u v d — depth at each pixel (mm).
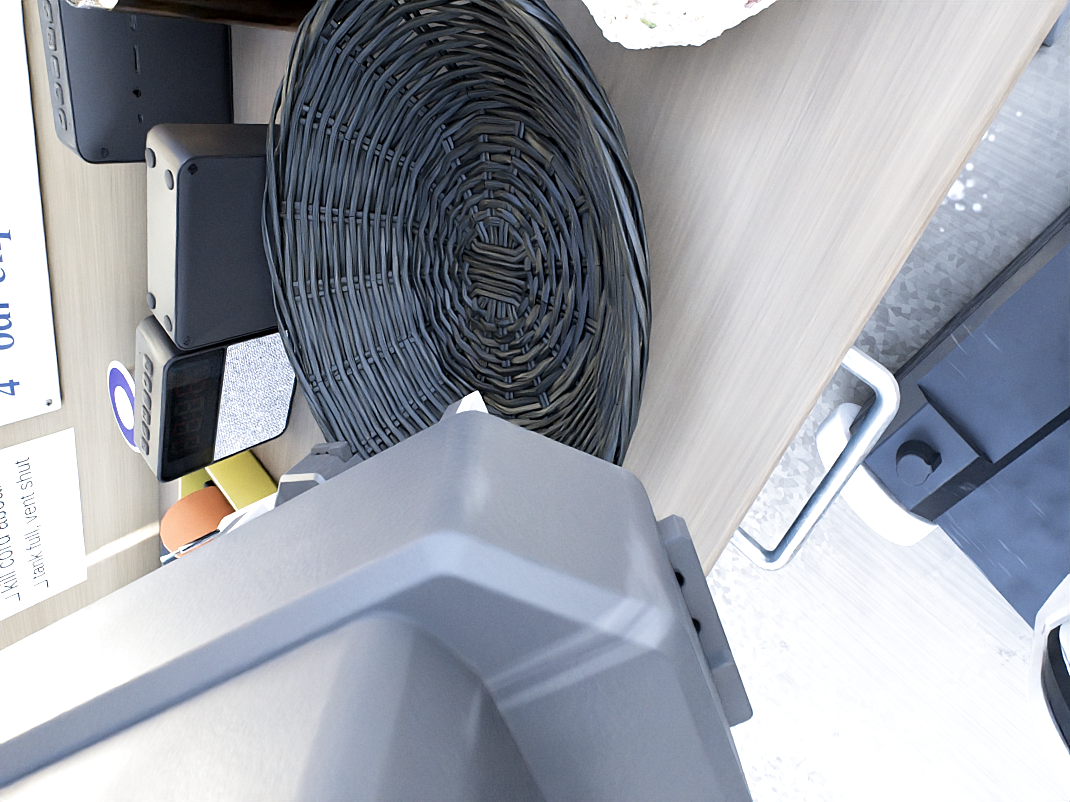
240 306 407
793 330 260
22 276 538
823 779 1252
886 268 234
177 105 448
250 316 418
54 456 653
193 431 458
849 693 1176
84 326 609
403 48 307
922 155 219
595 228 302
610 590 51
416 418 384
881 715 1148
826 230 244
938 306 948
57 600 751
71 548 728
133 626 65
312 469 288
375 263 387
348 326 389
